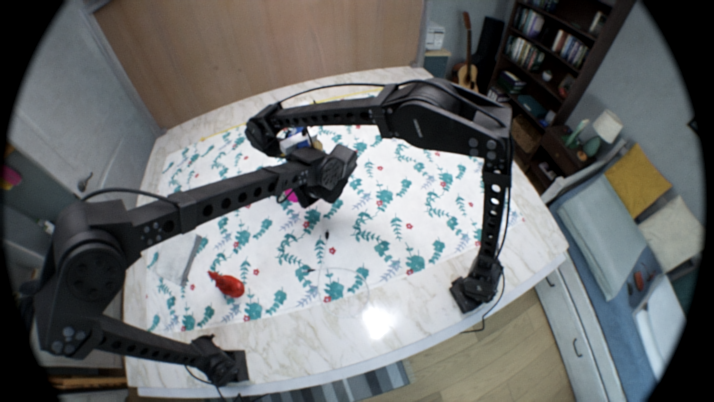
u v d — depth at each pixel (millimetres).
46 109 467
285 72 1093
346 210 739
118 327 161
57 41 444
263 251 670
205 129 1012
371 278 623
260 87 1112
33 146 413
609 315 669
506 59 1718
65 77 555
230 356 446
